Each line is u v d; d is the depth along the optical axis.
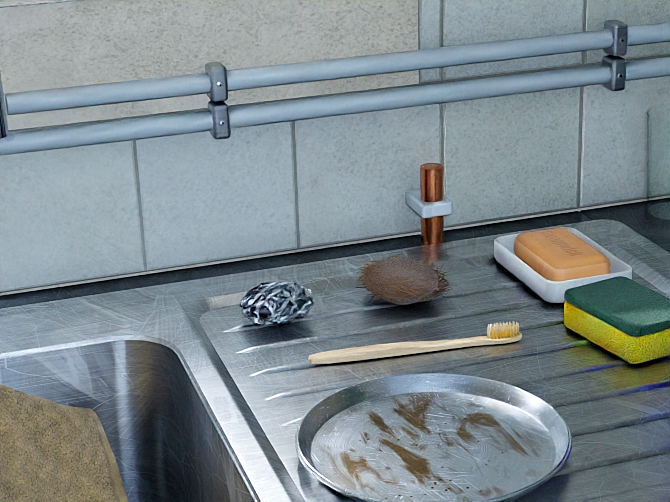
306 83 1.308
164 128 1.250
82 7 1.220
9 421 1.085
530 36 1.360
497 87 1.341
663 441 0.999
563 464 0.943
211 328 1.206
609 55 1.386
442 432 1.010
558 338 1.165
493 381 1.059
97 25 1.229
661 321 1.109
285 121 1.292
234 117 1.269
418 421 1.027
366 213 1.368
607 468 0.966
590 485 0.946
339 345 1.166
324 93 1.316
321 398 1.077
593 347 1.147
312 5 1.284
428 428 1.017
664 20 1.400
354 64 1.288
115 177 1.276
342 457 0.981
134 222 1.296
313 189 1.342
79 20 1.222
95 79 1.244
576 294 1.164
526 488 0.914
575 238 1.286
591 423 1.027
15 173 1.246
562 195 1.431
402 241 1.377
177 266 1.326
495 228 1.403
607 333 1.128
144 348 1.183
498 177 1.400
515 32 1.353
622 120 1.424
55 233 1.276
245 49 1.278
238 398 1.072
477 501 0.901
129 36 1.241
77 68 1.236
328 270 1.305
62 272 1.291
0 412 1.081
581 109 1.406
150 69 1.257
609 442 1.000
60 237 1.279
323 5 1.287
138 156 1.277
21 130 1.236
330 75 1.284
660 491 0.924
